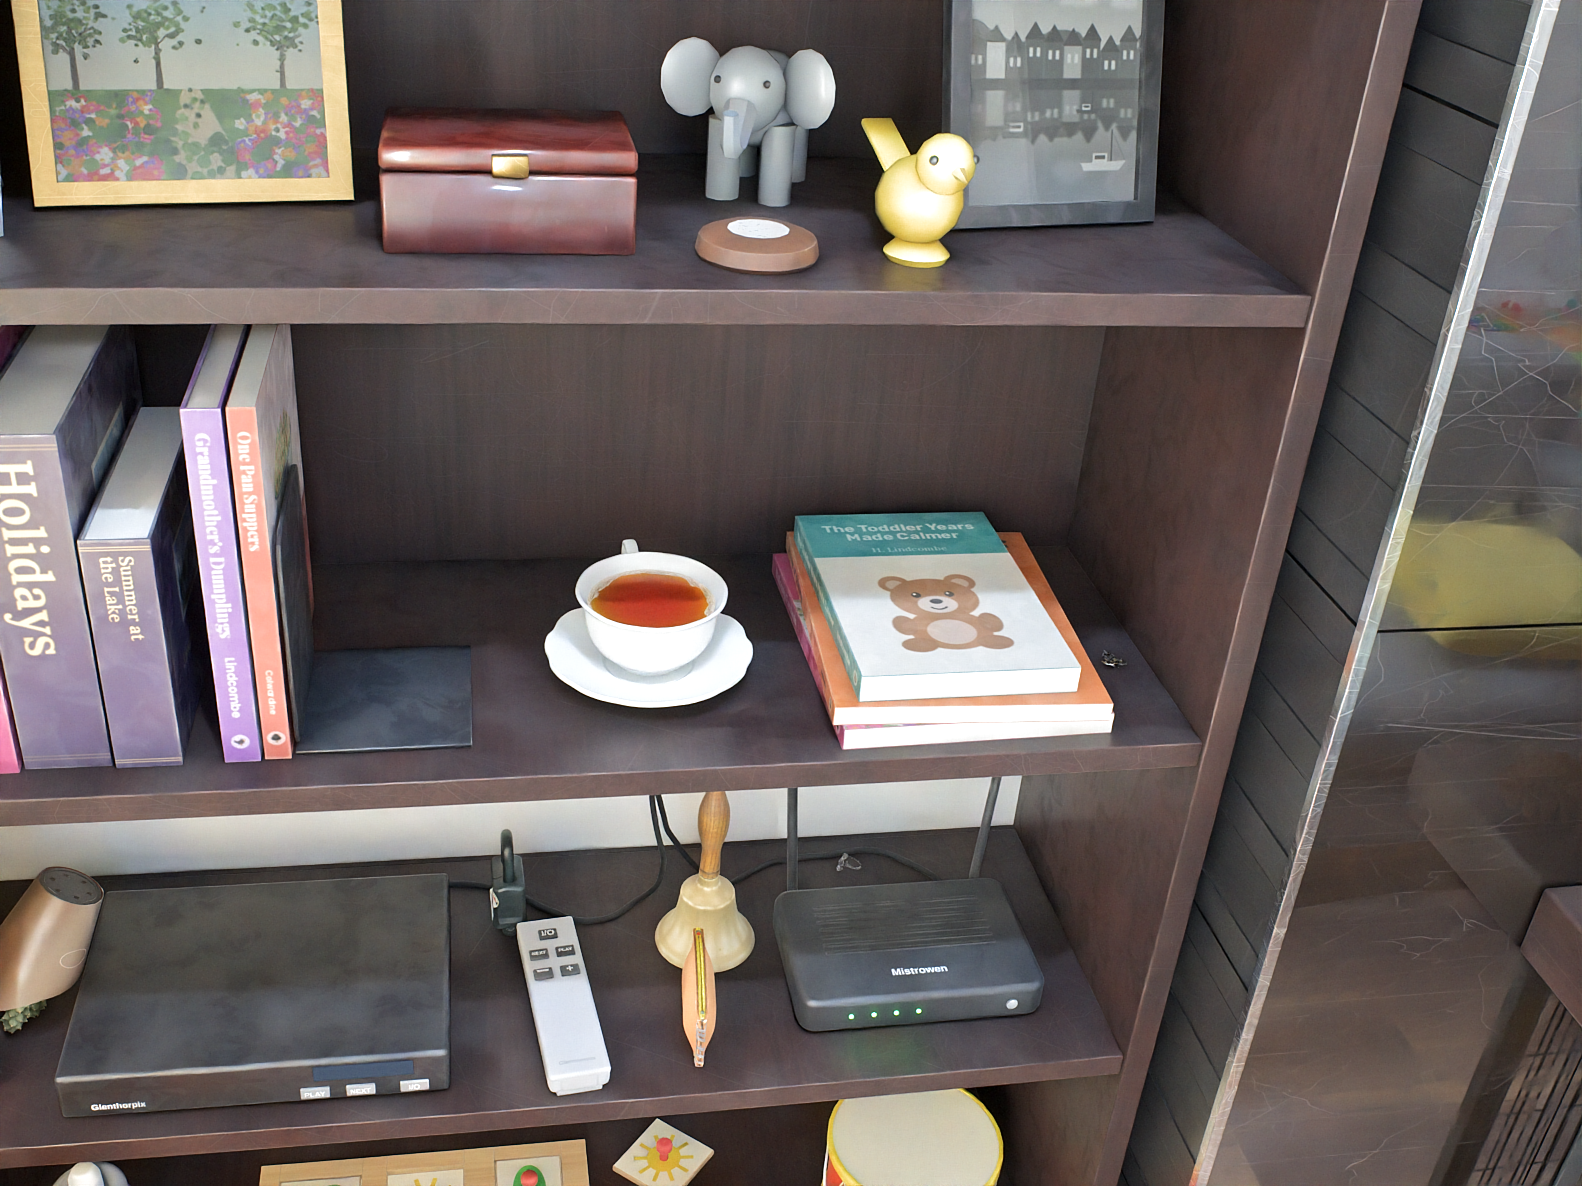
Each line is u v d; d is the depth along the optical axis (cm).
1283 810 103.9
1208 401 104.9
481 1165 146.1
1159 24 97.8
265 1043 111.2
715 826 122.9
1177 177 108.5
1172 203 106.9
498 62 104.0
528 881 135.0
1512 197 80.7
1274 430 96.3
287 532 95.3
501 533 121.5
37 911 112.8
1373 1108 117.1
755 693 108.7
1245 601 101.2
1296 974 107.9
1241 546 100.9
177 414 104.7
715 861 125.4
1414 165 86.9
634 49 105.1
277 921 122.1
